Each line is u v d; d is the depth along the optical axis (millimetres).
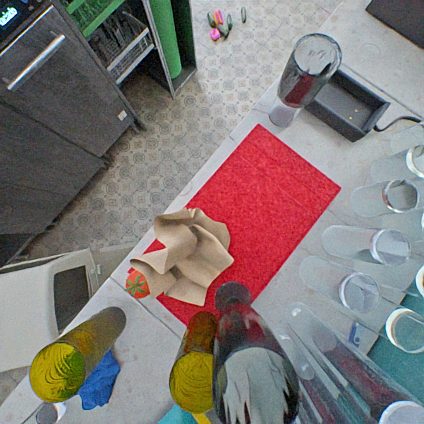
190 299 258
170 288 282
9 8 497
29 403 271
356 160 317
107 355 267
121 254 943
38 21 555
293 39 1422
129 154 1308
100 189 1277
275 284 292
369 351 284
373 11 343
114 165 1298
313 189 307
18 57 570
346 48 343
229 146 319
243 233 297
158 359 279
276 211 301
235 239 296
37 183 887
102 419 269
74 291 894
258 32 1428
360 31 347
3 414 269
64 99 752
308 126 324
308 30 1431
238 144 320
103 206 1263
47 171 888
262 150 314
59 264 560
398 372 241
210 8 1452
